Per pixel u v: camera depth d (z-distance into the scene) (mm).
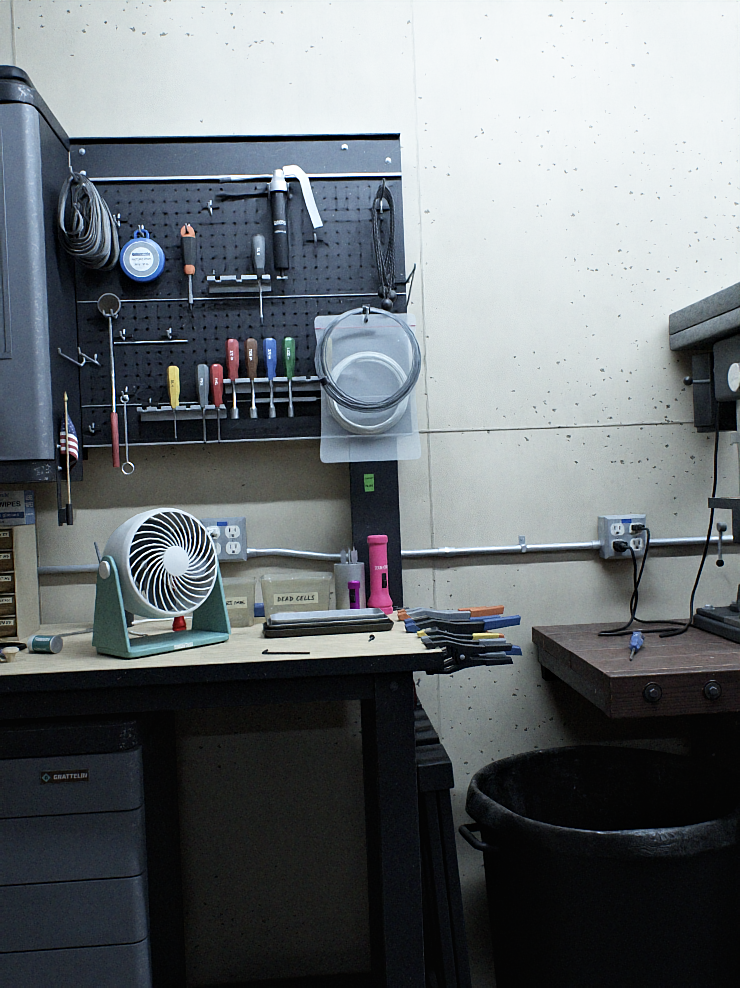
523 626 2334
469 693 2327
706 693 1727
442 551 2295
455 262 2310
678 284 2351
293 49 2276
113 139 2164
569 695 2345
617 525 2280
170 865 1978
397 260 2220
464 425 2317
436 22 2299
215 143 2187
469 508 2321
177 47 2256
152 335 2182
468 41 2306
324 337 2098
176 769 2117
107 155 2170
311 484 2292
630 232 2340
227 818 2289
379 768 1694
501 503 2326
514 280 2321
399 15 2293
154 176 2178
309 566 2295
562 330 2331
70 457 1992
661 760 2186
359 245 2213
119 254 2153
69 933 1659
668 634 2094
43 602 2251
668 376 2352
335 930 2311
